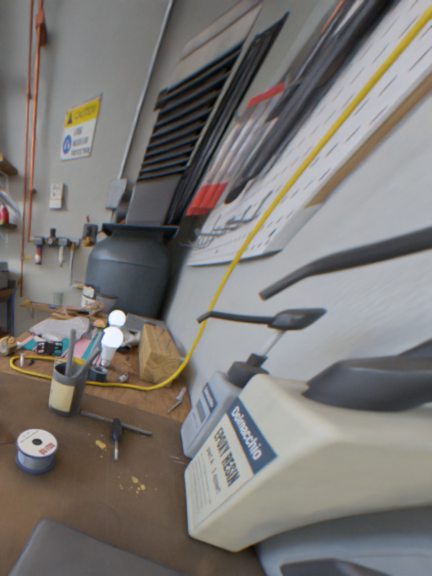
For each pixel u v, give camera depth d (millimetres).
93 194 1228
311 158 279
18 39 1097
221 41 721
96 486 286
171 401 540
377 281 220
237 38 714
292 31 901
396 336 190
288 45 907
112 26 993
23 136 1212
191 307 740
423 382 122
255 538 186
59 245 1437
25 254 1643
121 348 768
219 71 739
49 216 1401
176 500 268
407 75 305
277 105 529
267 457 149
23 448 287
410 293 199
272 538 205
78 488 283
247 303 380
